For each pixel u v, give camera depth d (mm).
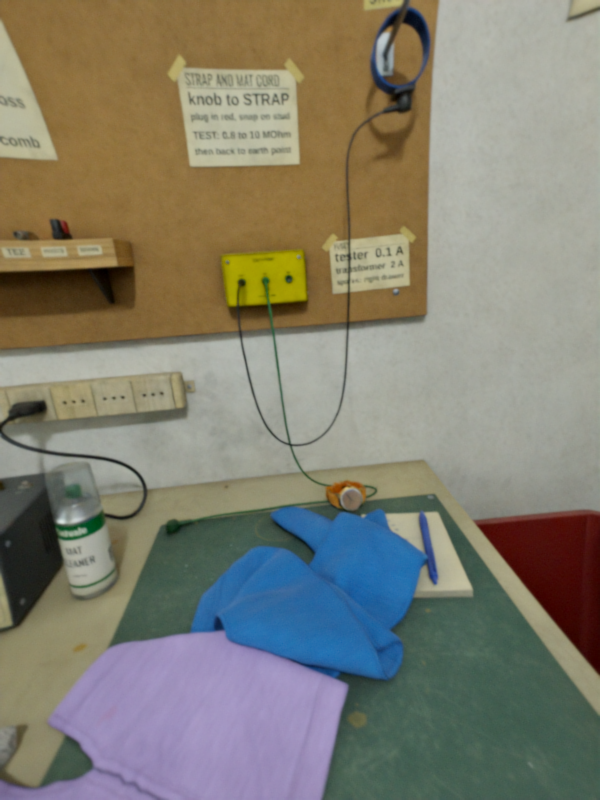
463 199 678
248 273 639
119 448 742
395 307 698
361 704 374
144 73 585
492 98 645
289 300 655
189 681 385
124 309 662
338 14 587
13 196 611
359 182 641
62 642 468
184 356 707
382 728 357
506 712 366
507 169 672
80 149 601
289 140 617
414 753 342
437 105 640
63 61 578
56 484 582
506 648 416
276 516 616
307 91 604
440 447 796
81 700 396
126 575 553
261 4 578
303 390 742
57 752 375
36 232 624
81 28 573
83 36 574
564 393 787
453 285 714
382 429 776
